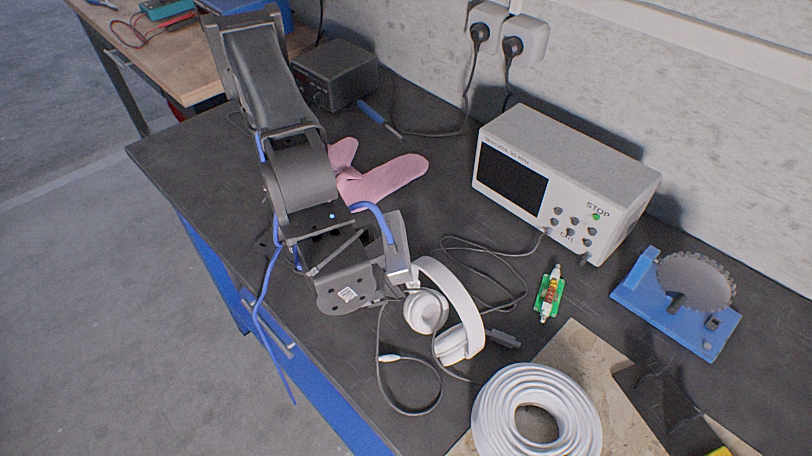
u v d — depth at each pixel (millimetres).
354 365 726
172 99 1453
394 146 1094
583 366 724
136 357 1658
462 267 855
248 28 505
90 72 2972
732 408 683
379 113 1185
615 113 901
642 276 776
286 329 774
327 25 1452
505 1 947
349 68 1140
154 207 2162
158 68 1331
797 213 761
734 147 777
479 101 1149
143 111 2683
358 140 1109
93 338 1708
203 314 1778
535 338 758
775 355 740
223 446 1458
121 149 2448
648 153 895
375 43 1326
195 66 1340
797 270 809
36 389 1578
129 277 1893
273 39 506
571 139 852
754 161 766
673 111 819
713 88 753
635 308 784
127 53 1419
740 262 877
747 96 724
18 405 1542
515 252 880
